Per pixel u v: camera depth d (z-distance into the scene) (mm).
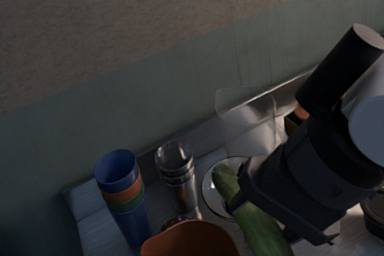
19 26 575
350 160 304
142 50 690
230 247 465
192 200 692
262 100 861
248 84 849
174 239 489
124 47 671
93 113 687
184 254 506
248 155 808
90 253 665
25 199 681
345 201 328
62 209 726
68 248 765
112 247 668
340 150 309
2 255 698
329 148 317
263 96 858
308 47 900
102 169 630
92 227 714
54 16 595
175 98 764
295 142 358
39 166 672
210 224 478
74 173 711
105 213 738
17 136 633
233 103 847
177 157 719
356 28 307
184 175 649
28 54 596
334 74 317
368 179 306
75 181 718
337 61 314
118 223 627
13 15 566
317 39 906
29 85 613
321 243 384
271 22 817
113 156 642
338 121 325
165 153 707
